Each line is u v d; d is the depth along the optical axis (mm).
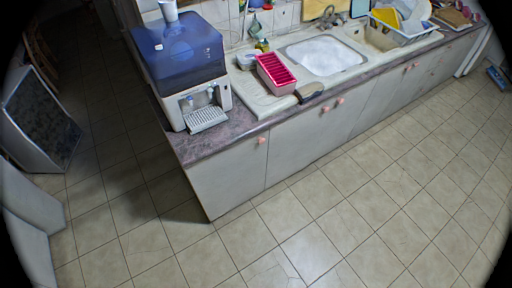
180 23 1096
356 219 1719
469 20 1876
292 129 1299
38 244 1339
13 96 1319
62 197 1765
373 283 1453
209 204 1400
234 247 1592
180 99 986
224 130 1045
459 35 1753
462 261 1504
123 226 1652
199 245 1594
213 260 1538
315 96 1175
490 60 3224
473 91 2703
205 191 1257
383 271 1496
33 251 1244
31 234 1312
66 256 1493
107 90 2553
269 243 1612
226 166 1191
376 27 1598
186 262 1524
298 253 1574
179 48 846
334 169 1977
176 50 846
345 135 1903
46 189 1799
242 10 1293
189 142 1001
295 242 1618
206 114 1056
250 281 1465
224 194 1417
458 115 2417
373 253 1570
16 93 1348
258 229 1669
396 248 1587
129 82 2634
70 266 1455
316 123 1411
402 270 1495
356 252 1576
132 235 1617
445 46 1798
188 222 1689
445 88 2698
